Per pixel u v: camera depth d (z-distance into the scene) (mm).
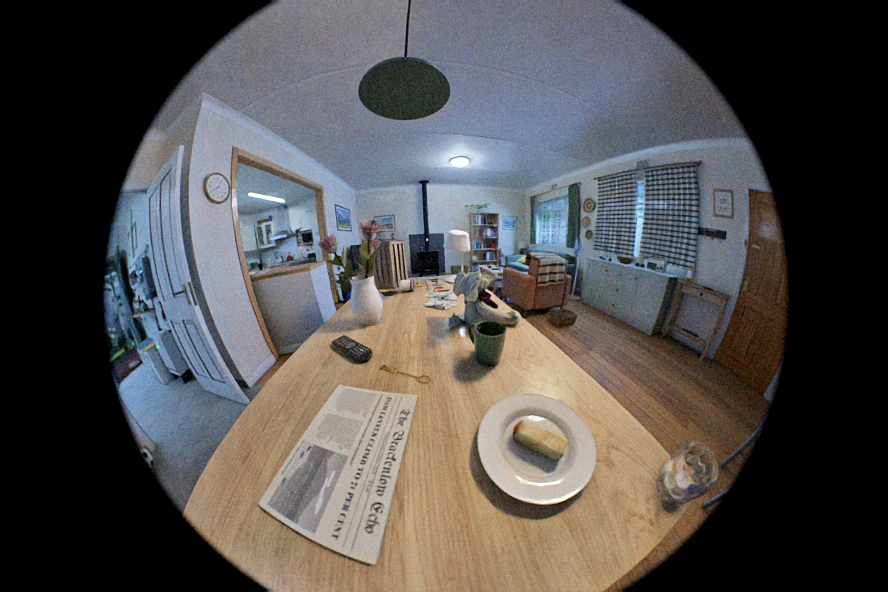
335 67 589
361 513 123
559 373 365
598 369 1207
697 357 871
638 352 1273
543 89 909
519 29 363
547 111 1211
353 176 2985
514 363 421
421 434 255
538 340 509
